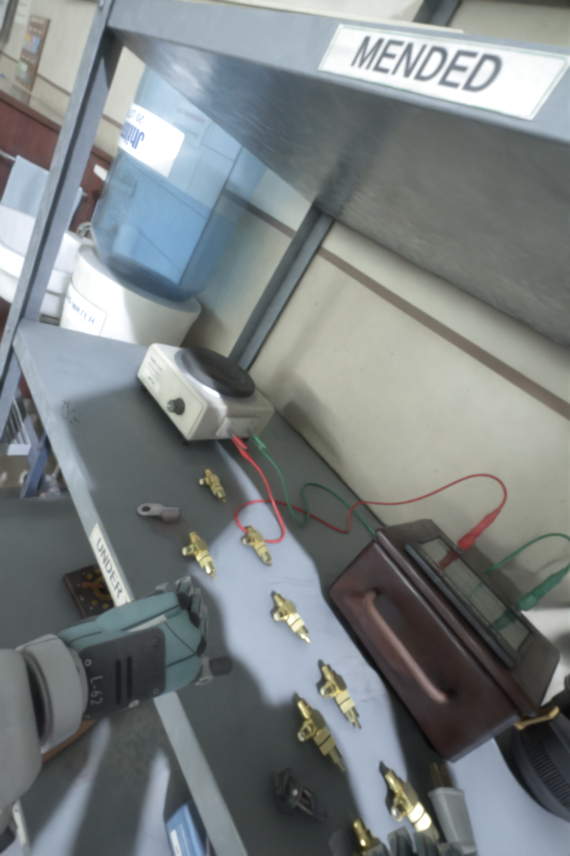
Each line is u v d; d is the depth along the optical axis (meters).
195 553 0.368
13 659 0.149
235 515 0.454
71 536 0.756
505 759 0.375
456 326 0.594
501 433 0.547
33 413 1.712
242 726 0.272
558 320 0.384
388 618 0.366
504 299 0.452
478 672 0.311
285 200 0.835
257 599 0.373
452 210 0.278
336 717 0.316
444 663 0.328
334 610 0.417
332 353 0.737
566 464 0.497
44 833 0.434
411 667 0.320
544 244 0.233
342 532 0.553
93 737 0.527
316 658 0.354
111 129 1.405
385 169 0.285
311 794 0.251
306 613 0.392
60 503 0.803
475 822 0.306
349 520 0.587
